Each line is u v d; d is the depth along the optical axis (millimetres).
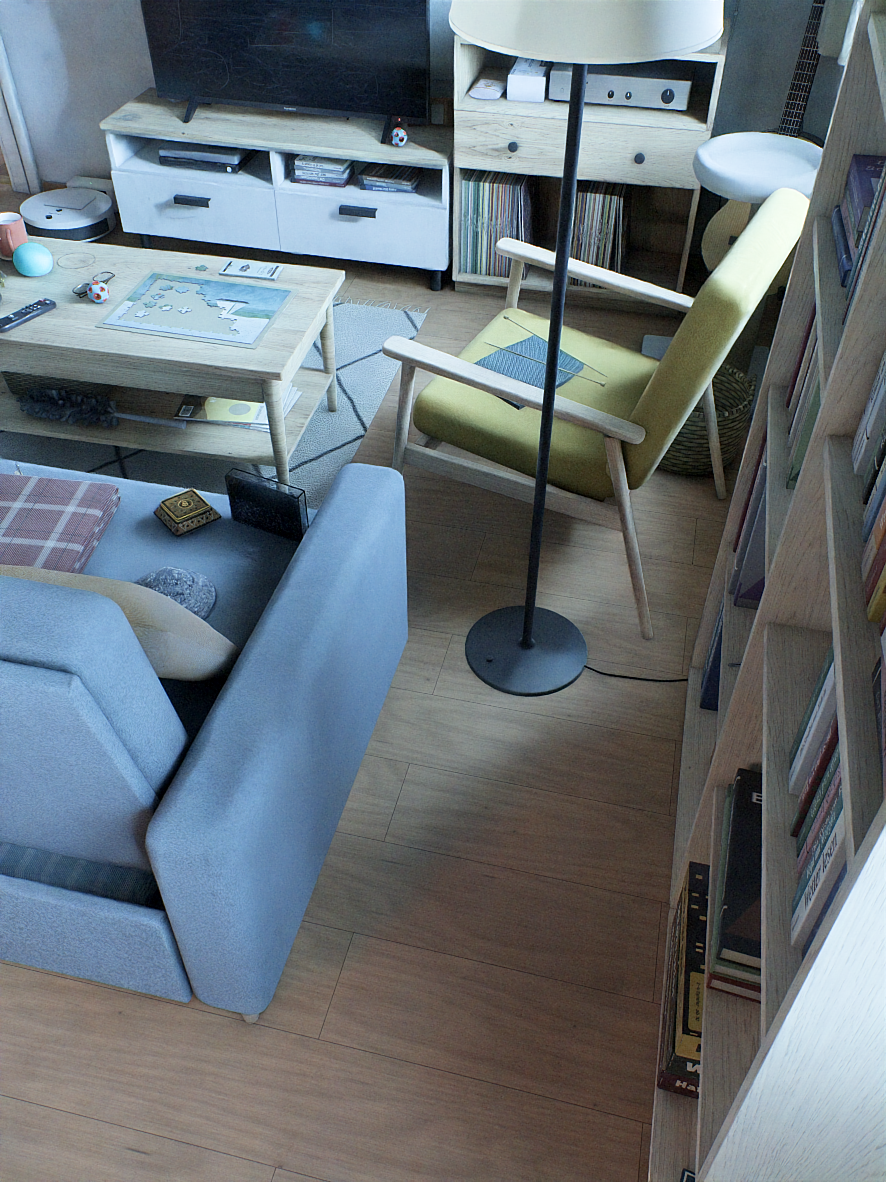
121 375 2534
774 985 931
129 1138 1562
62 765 1269
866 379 1037
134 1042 1666
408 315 3470
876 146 1425
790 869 1019
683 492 2762
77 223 3785
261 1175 1526
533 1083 1623
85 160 4053
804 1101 859
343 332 3381
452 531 2631
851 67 1370
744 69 3302
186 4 3296
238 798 1320
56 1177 1524
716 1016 1256
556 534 2626
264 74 3381
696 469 2798
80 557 1835
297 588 1610
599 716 2178
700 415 2674
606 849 1937
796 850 1035
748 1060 1219
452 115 3447
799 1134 901
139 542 1921
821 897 899
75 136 3996
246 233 3590
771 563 1360
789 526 1176
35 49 3809
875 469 972
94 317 2567
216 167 3529
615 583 2490
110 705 1193
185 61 3415
